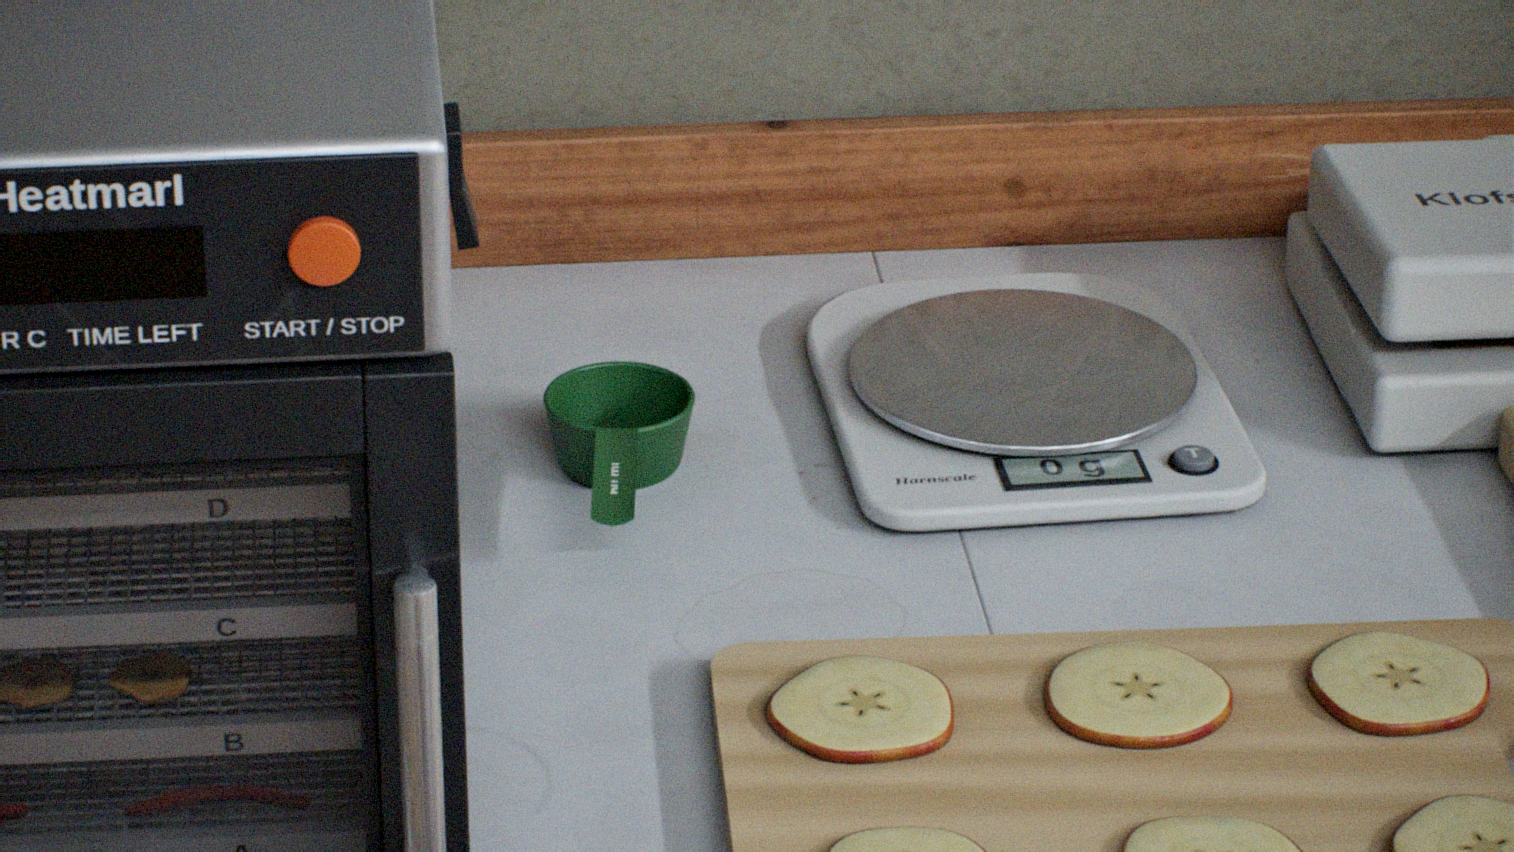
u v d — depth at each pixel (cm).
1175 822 132.0
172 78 112.8
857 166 172.5
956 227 174.4
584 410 158.7
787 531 153.0
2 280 109.7
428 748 113.4
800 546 152.0
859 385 159.0
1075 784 135.0
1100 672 140.3
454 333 167.7
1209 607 148.1
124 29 116.0
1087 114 173.2
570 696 142.5
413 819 114.6
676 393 157.7
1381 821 133.0
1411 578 149.9
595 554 151.4
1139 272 173.0
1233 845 130.7
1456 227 157.3
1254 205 175.2
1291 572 150.3
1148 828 131.7
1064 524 153.5
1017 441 154.8
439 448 113.8
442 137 109.7
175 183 108.8
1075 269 173.2
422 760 113.6
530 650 145.3
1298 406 162.1
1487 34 174.3
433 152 109.4
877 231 174.1
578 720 141.1
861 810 133.6
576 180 171.5
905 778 135.4
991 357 161.1
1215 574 150.2
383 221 110.0
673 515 154.1
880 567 150.6
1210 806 133.8
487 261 173.0
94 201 108.8
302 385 112.4
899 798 134.3
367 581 116.1
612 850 134.0
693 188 172.2
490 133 171.2
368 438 113.4
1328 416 161.4
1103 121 172.7
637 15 170.0
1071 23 172.1
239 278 110.4
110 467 113.5
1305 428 160.5
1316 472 157.2
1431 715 137.8
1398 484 156.4
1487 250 155.1
